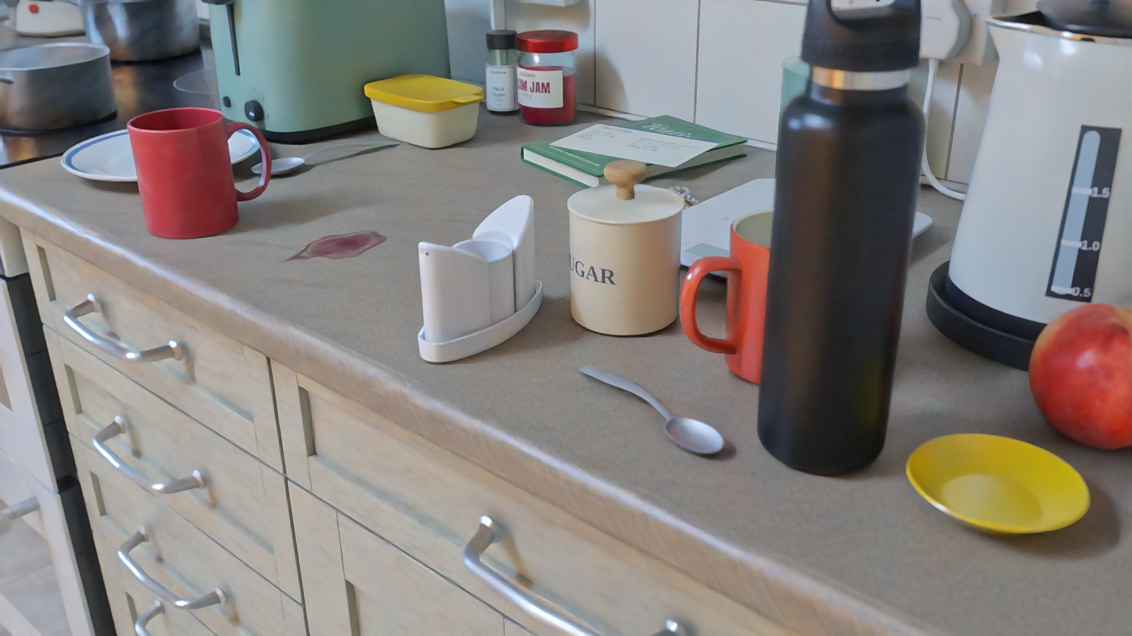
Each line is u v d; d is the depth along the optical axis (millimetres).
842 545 545
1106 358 581
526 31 1271
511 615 766
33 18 1787
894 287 556
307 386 858
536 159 1126
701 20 1180
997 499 570
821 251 544
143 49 1612
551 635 741
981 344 723
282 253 914
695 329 681
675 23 1205
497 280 738
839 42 509
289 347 781
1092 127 653
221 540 1079
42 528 1392
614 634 700
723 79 1186
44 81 1250
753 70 1156
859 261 541
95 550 1388
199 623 1198
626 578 678
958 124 1024
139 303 1046
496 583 689
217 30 1212
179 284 874
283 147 1203
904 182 530
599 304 753
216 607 1160
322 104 1204
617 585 686
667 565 582
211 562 1116
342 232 958
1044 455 586
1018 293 705
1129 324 608
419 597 847
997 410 664
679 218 747
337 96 1214
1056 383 598
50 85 1255
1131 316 610
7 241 1181
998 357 715
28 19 1790
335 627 966
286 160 1134
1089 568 526
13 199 1067
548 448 632
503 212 773
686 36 1201
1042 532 552
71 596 1403
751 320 678
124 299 1067
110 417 1199
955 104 1019
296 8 1152
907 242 551
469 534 783
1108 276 677
